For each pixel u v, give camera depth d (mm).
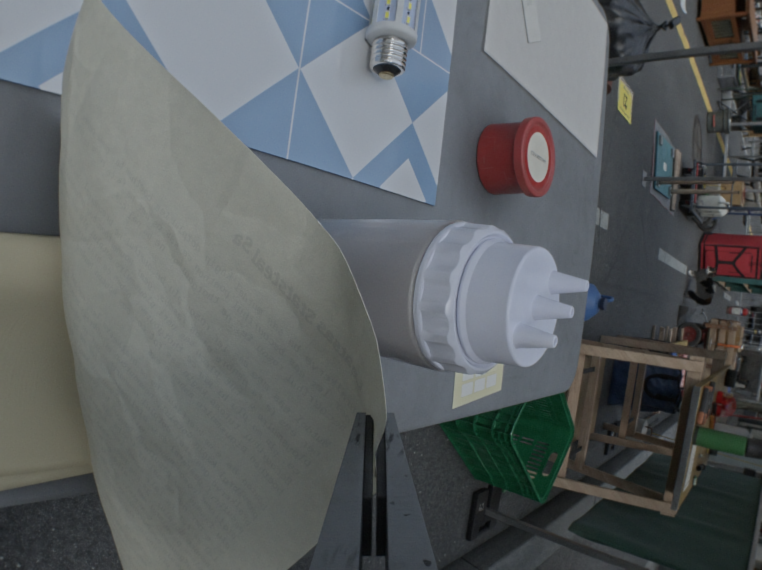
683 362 1974
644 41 2002
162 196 162
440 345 207
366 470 108
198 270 161
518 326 193
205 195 154
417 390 455
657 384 3171
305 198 337
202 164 152
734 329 4681
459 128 459
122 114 166
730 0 4587
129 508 196
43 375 225
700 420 1800
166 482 183
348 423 145
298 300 143
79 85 182
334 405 147
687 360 1966
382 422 106
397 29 332
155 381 177
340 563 80
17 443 216
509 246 205
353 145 361
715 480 2714
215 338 163
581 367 2201
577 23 634
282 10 302
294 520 160
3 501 218
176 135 155
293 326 147
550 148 495
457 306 201
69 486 242
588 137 690
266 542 166
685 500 2385
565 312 195
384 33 336
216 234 155
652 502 2006
